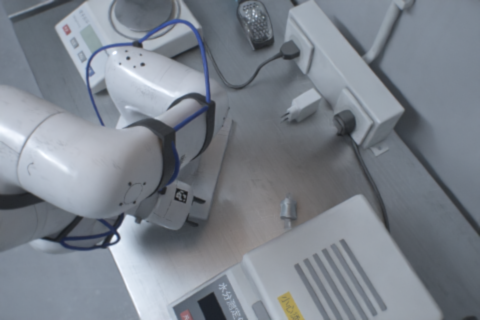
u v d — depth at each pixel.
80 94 0.854
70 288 1.487
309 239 0.569
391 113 0.721
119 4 0.861
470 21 0.611
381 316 0.529
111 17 0.863
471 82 0.661
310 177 0.784
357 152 0.798
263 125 0.829
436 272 0.715
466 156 0.748
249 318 0.605
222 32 0.924
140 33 0.847
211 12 0.947
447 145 0.780
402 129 0.884
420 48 0.727
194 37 0.871
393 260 0.558
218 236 0.737
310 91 0.805
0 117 0.358
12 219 0.395
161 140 0.396
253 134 0.820
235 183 0.778
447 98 0.724
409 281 0.547
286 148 0.809
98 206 0.353
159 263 0.717
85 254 1.537
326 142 0.815
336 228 0.575
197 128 0.455
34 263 1.522
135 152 0.367
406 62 0.776
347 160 0.799
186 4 0.956
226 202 0.763
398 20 0.744
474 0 0.590
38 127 0.355
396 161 0.799
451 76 0.693
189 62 0.890
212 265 0.716
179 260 0.719
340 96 0.772
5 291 1.481
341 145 0.812
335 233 0.573
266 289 0.542
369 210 0.587
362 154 0.805
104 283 1.495
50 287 1.488
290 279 0.547
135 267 0.713
